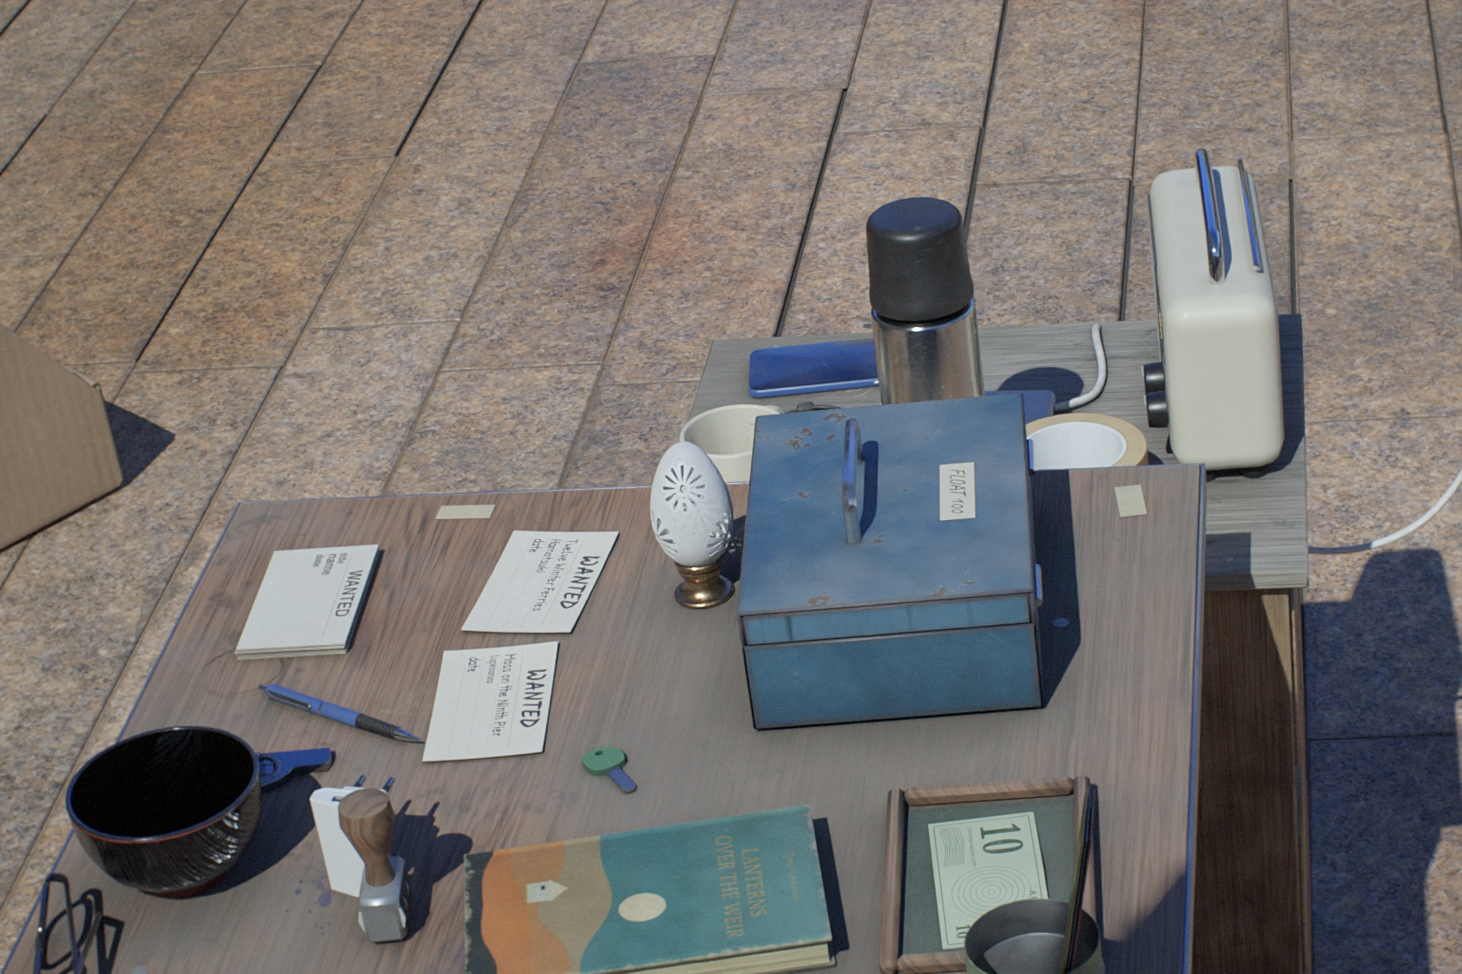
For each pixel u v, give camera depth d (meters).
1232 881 2.511
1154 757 1.960
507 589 2.213
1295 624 2.448
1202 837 2.494
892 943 1.805
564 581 2.214
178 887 1.917
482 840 1.963
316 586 2.231
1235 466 2.455
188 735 1.988
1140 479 2.249
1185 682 2.026
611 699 2.083
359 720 2.079
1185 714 1.996
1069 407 2.587
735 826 1.905
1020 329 2.724
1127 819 1.909
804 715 2.022
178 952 1.896
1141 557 2.160
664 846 1.896
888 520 2.063
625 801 1.983
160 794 1.994
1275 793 2.465
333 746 2.071
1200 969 2.558
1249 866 2.502
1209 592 2.383
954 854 1.883
